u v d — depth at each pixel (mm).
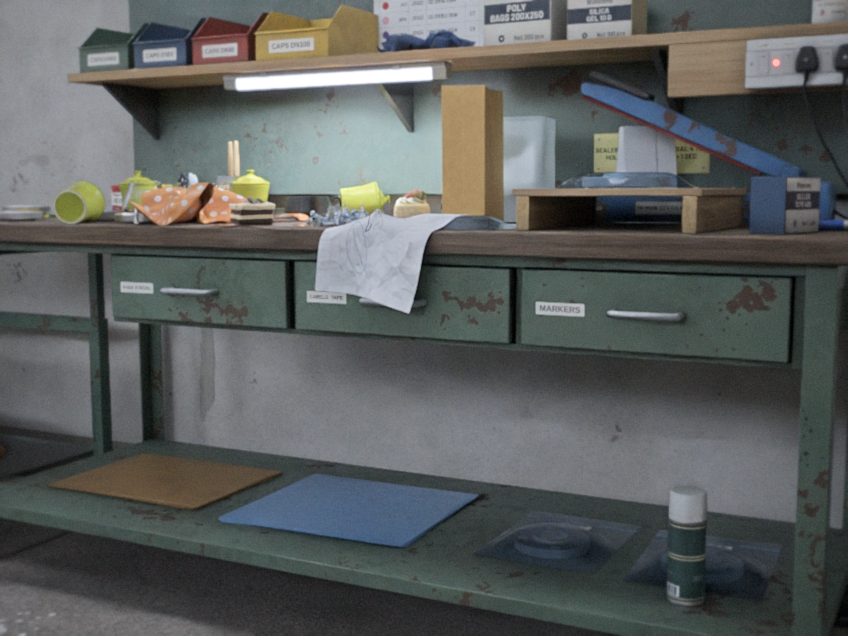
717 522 2364
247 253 2105
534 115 2513
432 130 2636
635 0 2235
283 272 2060
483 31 2371
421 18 2613
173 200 2223
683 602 1892
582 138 2467
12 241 2350
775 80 1986
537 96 2505
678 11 2338
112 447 3133
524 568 2080
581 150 2471
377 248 1934
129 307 2246
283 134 2834
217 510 2460
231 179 2749
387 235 1920
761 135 2288
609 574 2046
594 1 2251
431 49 2340
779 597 1929
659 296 1734
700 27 2320
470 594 1965
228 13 2870
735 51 2053
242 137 2894
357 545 2216
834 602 1906
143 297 2226
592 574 2047
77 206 2293
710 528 2322
